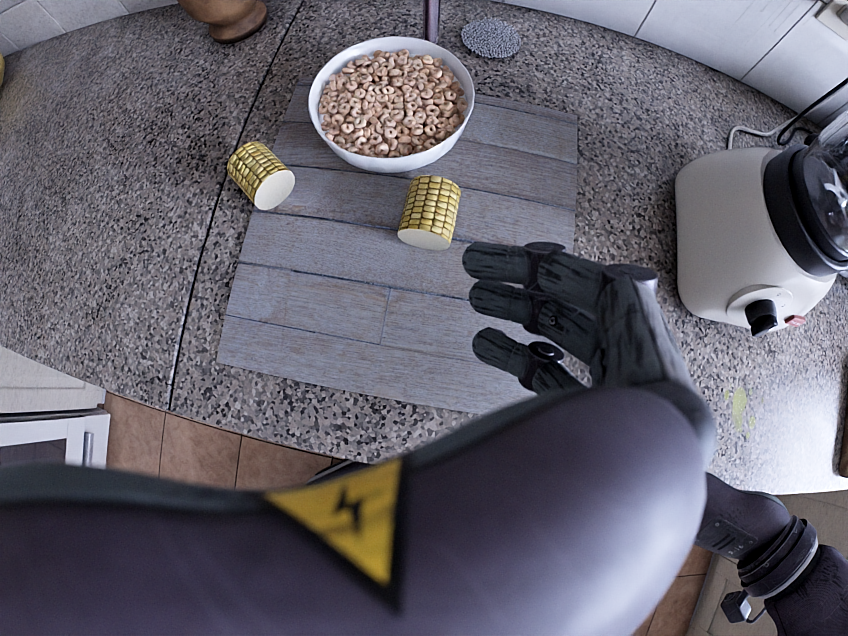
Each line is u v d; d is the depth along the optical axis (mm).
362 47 363
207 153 399
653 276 87
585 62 412
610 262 374
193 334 369
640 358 54
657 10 361
